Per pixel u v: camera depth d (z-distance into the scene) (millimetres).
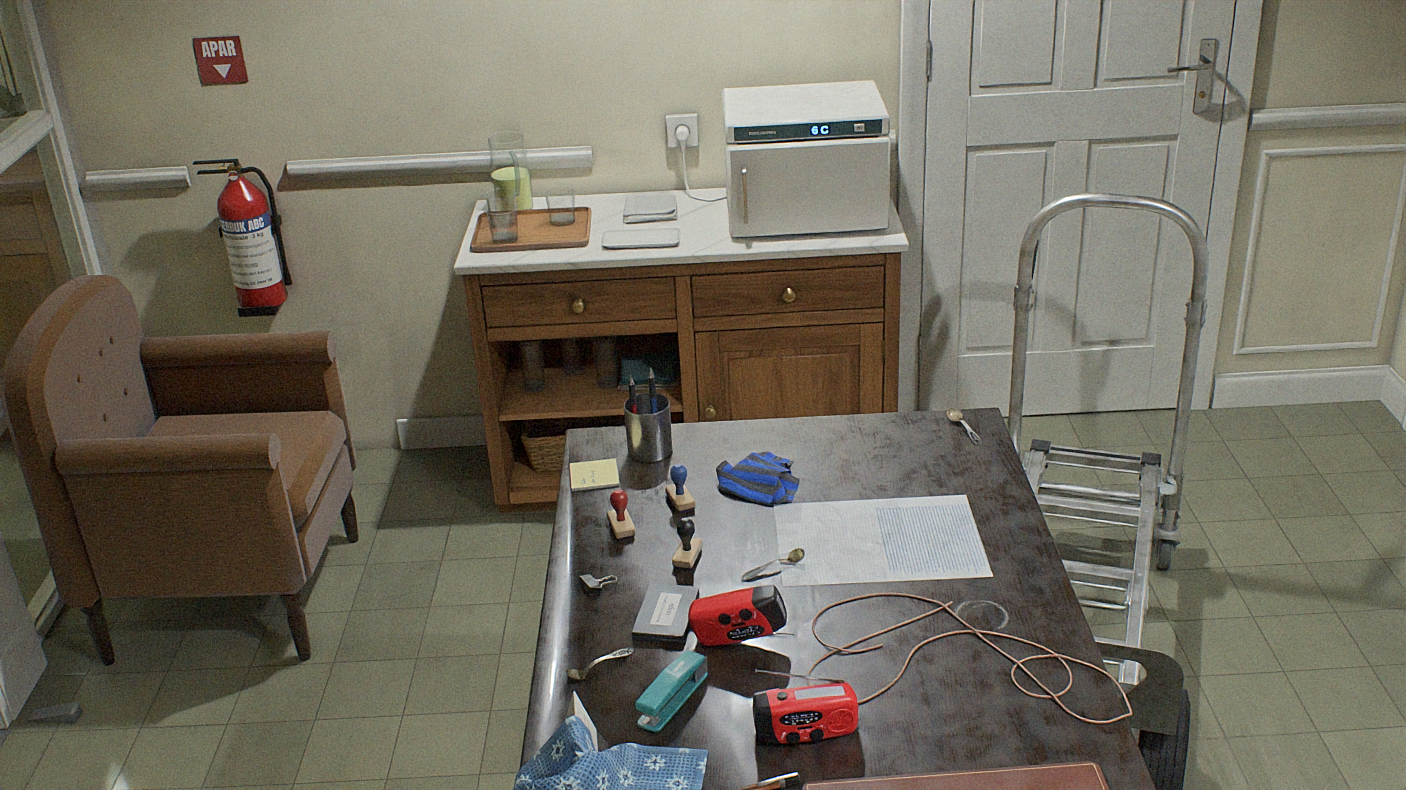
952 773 1663
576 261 3499
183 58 3706
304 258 3979
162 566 3244
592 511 2194
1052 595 1954
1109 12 3683
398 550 3798
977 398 4217
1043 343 4133
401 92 3759
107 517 3183
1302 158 3890
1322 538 3640
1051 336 4123
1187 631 3343
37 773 3104
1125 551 3634
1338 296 4091
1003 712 1754
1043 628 1892
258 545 3212
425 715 3215
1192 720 3079
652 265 3511
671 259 3500
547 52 3714
